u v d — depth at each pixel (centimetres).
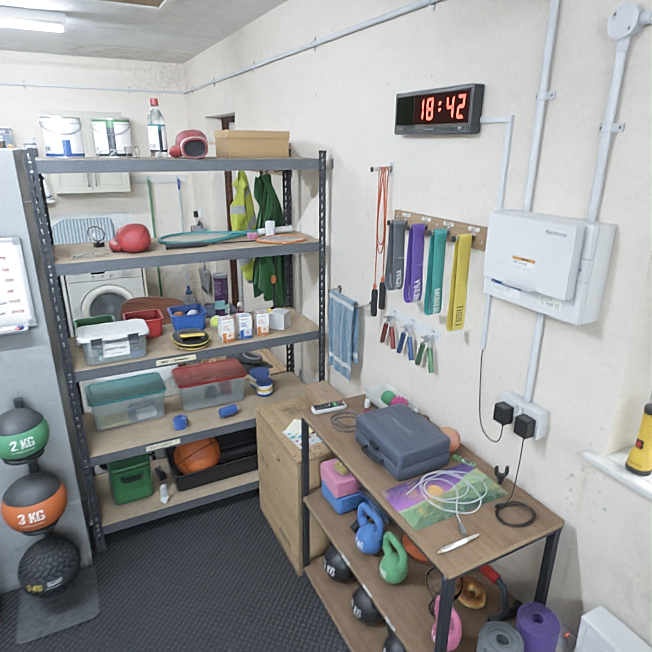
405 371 205.9
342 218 234.0
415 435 160.4
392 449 153.5
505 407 148.9
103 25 308.5
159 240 234.1
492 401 163.0
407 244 191.6
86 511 247.1
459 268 157.3
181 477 256.0
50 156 204.4
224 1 253.7
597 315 124.3
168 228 495.9
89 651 191.9
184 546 242.1
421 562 173.4
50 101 421.2
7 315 183.6
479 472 158.2
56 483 192.4
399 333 205.6
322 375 266.6
